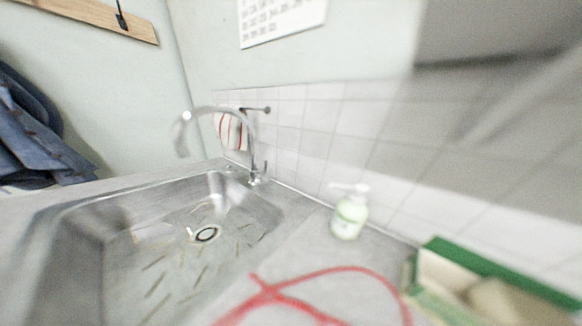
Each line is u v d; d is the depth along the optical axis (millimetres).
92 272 302
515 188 198
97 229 386
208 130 810
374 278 241
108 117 603
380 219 340
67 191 406
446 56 182
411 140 250
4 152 396
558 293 158
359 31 247
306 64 325
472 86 189
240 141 513
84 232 356
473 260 199
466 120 203
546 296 165
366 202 347
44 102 474
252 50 408
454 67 198
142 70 625
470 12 110
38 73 461
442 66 204
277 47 355
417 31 137
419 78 217
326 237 316
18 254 235
